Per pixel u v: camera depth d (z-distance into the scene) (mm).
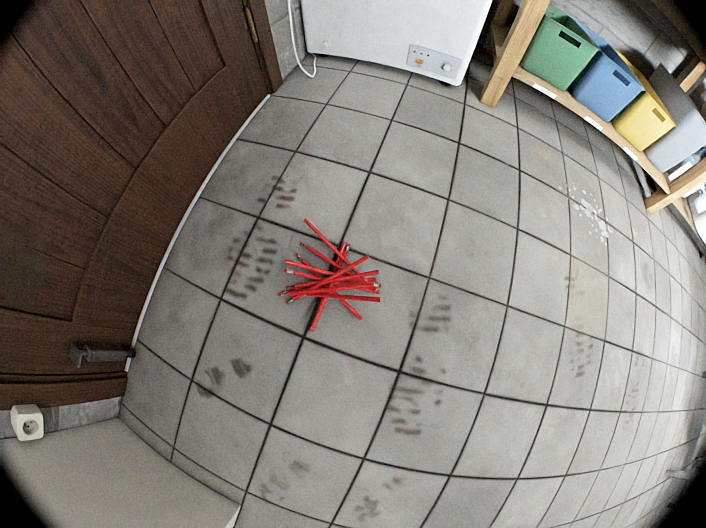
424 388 436
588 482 309
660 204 510
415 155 596
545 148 631
